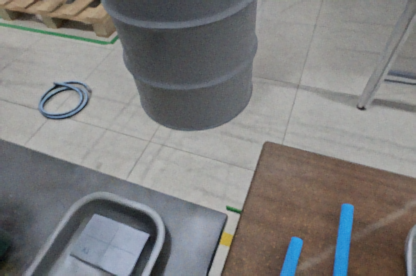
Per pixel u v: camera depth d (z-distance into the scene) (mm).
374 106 1386
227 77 1161
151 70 1126
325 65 1597
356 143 1262
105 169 1277
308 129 1330
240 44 1106
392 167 1176
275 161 241
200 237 257
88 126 1446
